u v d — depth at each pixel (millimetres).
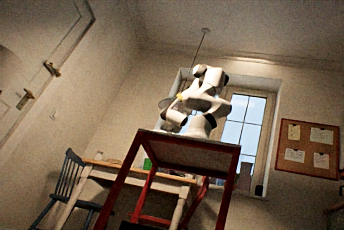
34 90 1927
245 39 3071
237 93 3367
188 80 3519
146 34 3347
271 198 2369
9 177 1883
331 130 2676
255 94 3302
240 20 2855
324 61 3082
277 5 2603
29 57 1821
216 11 2823
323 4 2489
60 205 2469
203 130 1362
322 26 2697
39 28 1847
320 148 2579
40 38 1875
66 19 2080
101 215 1004
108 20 2641
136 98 3089
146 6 2972
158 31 3268
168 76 3238
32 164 2073
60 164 2415
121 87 3196
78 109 2492
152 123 2887
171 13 2980
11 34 1650
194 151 1268
